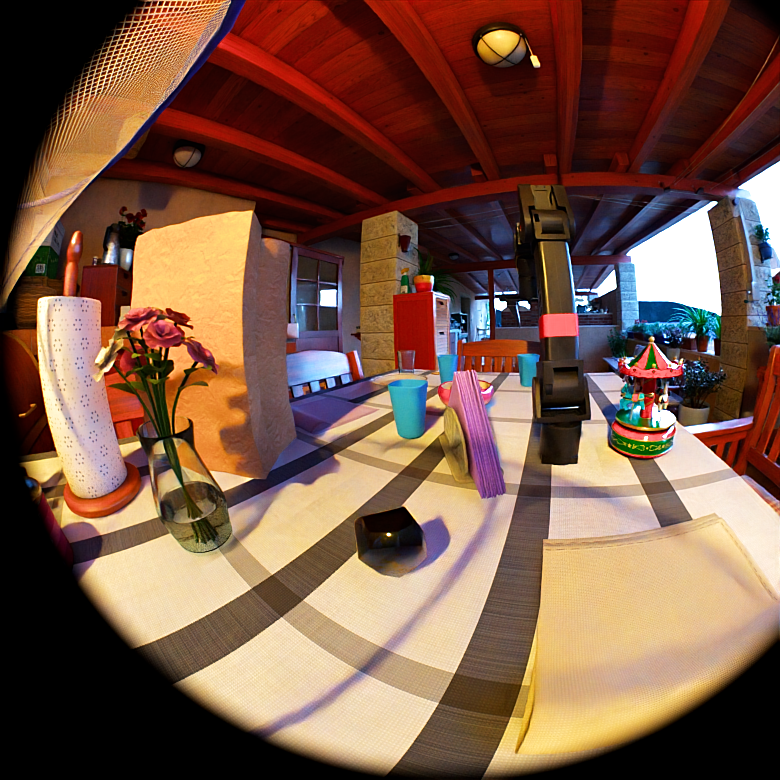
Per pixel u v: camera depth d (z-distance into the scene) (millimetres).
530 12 450
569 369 344
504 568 148
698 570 71
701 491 161
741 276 1217
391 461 345
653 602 68
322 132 1228
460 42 666
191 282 217
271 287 342
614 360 3043
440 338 2284
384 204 2429
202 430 226
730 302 1416
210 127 712
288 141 1210
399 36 544
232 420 243
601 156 1589
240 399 245
